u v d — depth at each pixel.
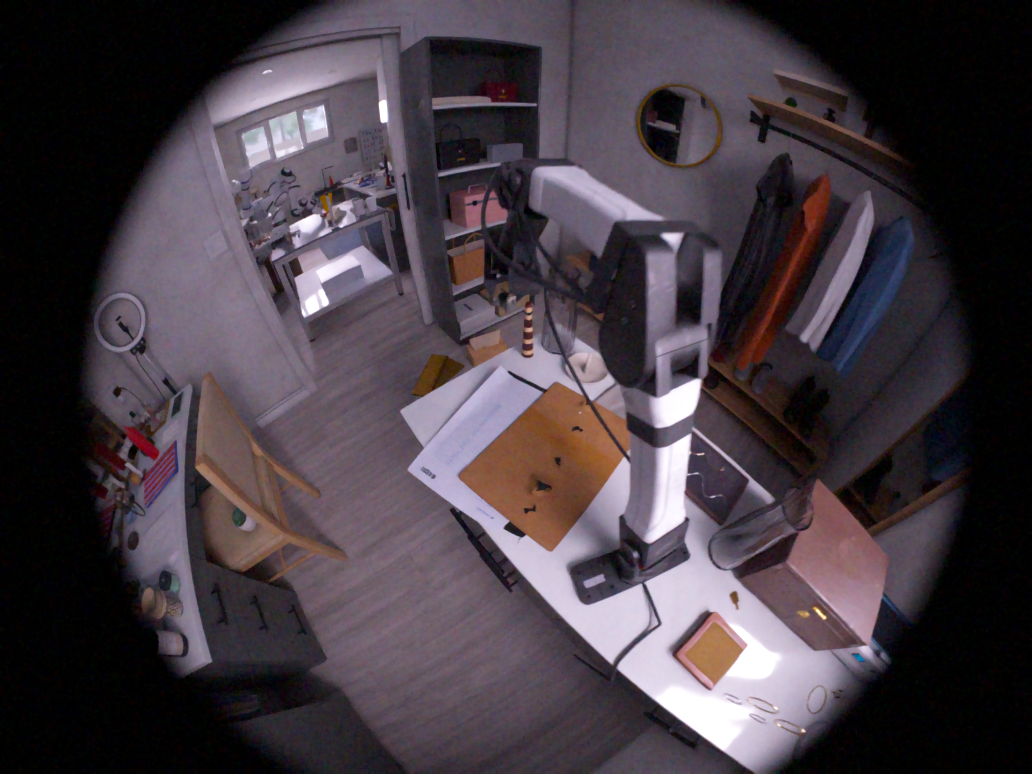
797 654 0.280
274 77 1.239
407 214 1.558
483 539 0.976
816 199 0.611
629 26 0.826
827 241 0.906
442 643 0.975
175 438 0.659
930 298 0.518
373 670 0.848
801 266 0.879
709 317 0.229
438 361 1.973
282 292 2.767
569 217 0.274
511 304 0.536
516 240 0.418
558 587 0.425
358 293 2.221
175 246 0.653
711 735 0.223
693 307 0.229
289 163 2.952
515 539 0.476
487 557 0.575
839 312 0.938
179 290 0.779
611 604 0.404
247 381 1.370
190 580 0.395
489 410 0.639
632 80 1.124
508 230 0.409
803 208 0.643
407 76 0.854
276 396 1.585
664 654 0.341
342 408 1.727
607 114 1.421
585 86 1.356
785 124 0.713
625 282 0.209
